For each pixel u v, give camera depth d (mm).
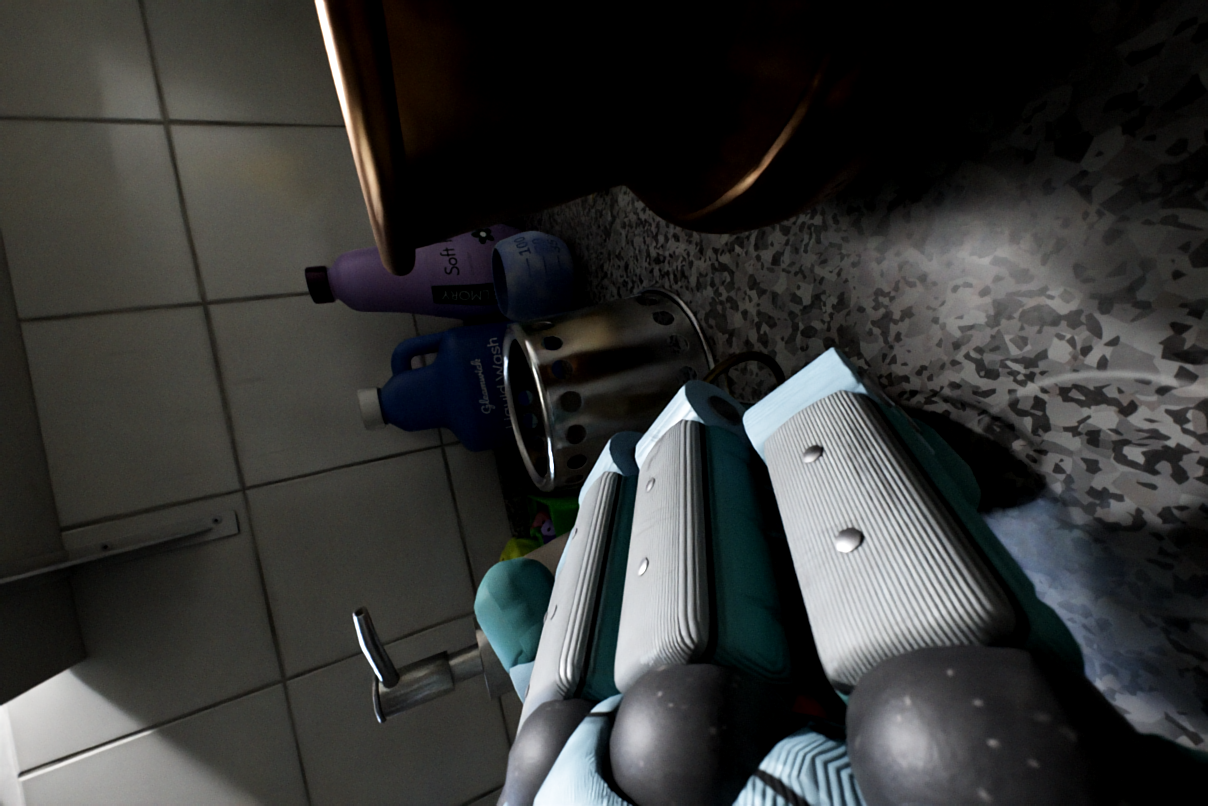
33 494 387
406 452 515
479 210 85
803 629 201
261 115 502
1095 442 100
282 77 514
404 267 85
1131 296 91
